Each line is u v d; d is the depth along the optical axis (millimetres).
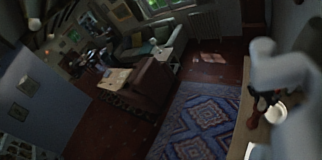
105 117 2875
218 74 1994
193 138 1599
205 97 1880
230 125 1427
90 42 6475
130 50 3370
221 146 1337
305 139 78
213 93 1842
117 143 2216
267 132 483
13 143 1639
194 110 1852
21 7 987
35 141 2273
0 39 997
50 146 2593
